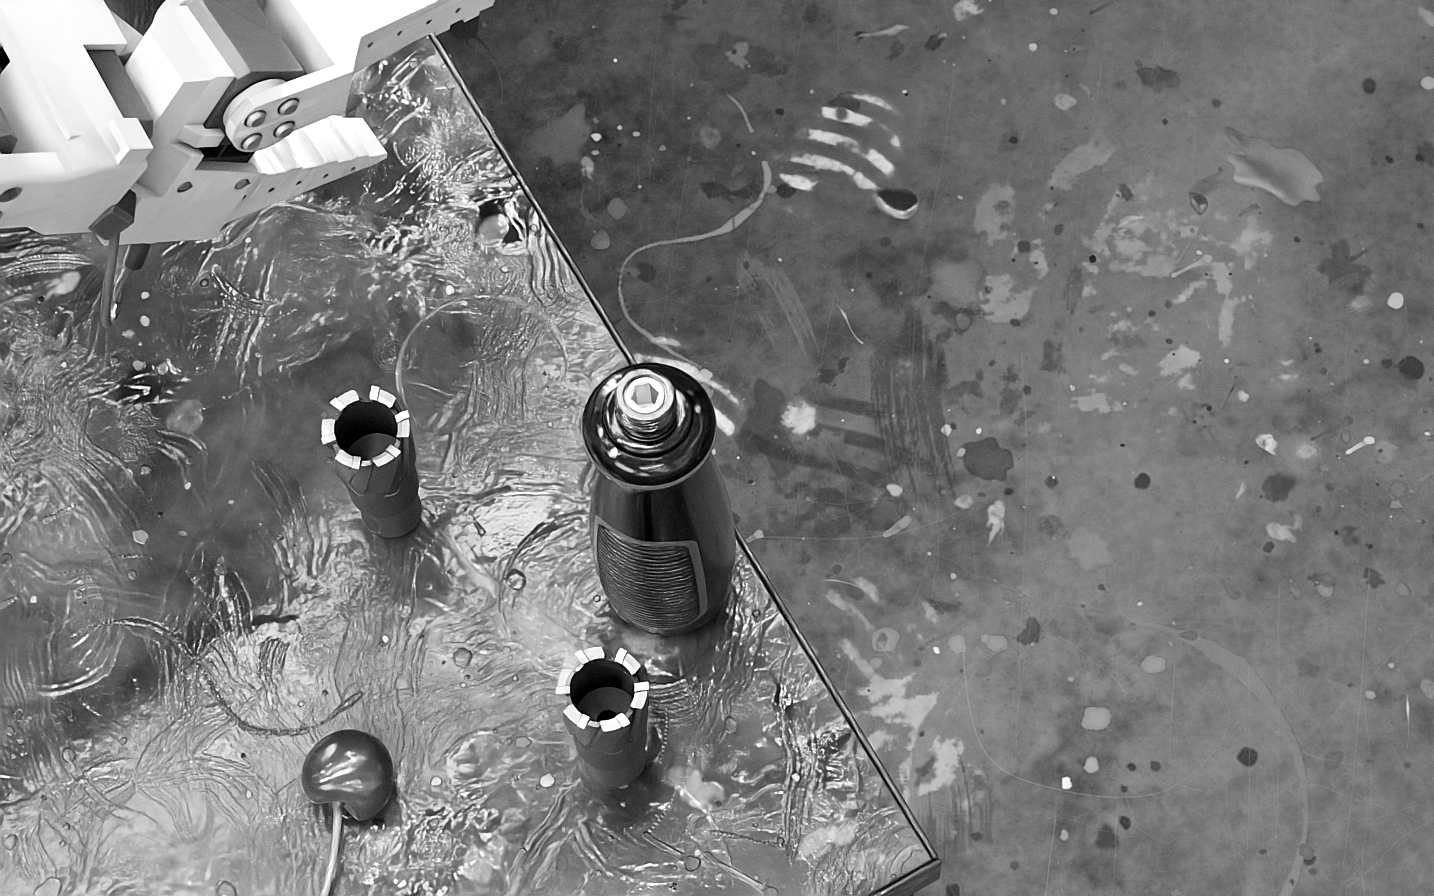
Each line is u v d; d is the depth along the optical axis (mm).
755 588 1133
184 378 1159
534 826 1109
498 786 1113
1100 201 1981
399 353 1161
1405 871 1856
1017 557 1915
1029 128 1996
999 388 1946
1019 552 1916
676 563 1061
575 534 1140
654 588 1076
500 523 1141
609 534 1055
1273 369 1948
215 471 1149
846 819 1108
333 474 1148
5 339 1164
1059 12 2019
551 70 2012
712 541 1064
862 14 2021
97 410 1156
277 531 1142
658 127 2000
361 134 1098
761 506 1926
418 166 1182
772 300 1965
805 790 1112
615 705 1080
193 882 1105
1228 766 1876
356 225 1176
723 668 1125
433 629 1130
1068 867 1860
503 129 2001
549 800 1112
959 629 1902
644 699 1048
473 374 1158
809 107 2003
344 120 1096
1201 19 2017
